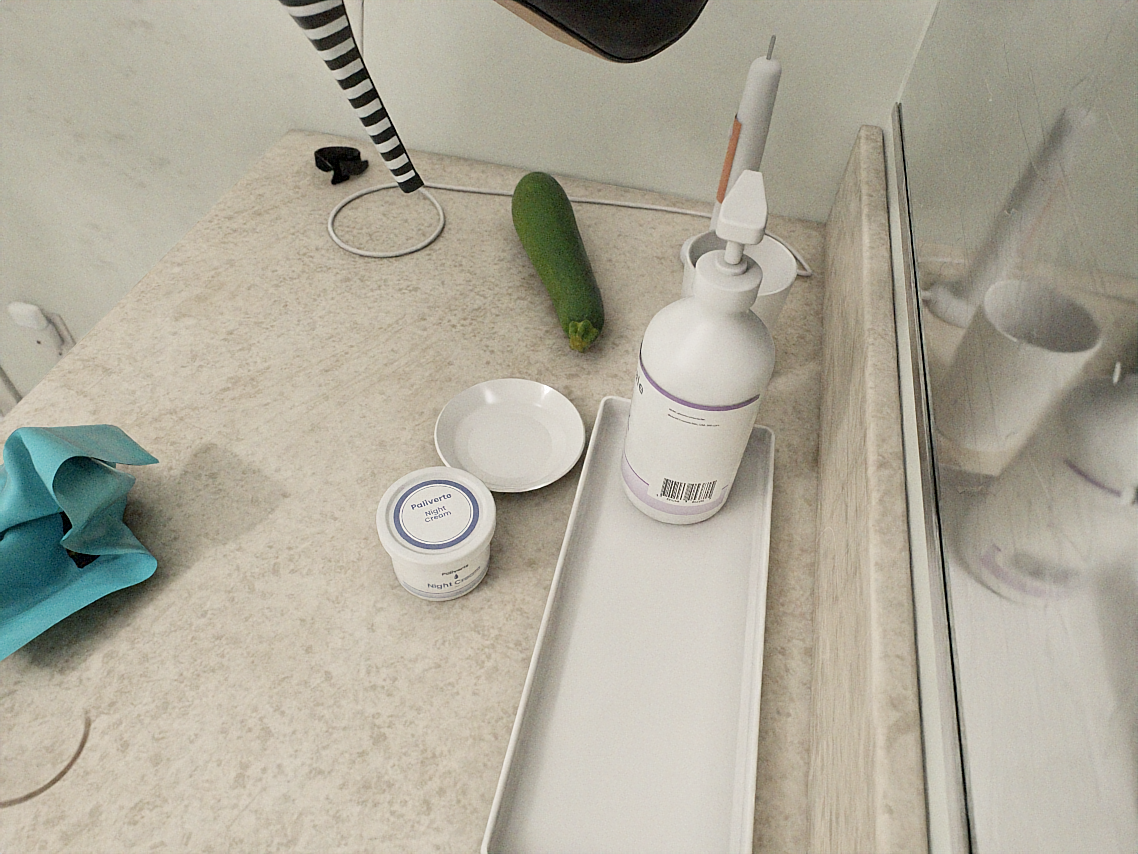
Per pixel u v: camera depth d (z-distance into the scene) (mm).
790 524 500
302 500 492
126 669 414
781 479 524
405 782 385
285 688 412
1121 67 263
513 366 582
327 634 434
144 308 602
